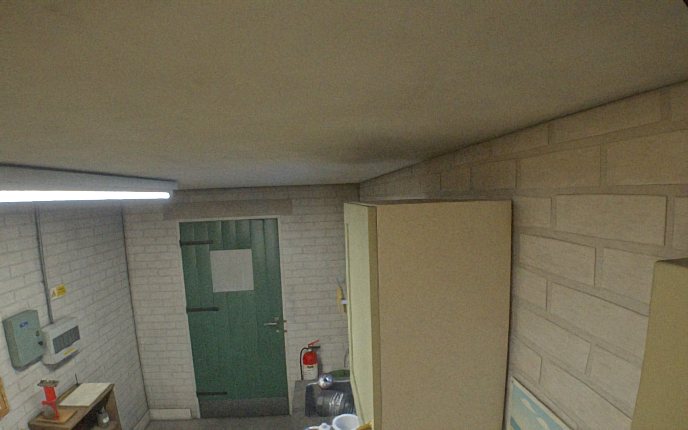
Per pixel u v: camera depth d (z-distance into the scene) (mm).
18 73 256
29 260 1976
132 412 3044
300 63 307
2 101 316
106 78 302
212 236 3226
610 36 243
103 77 299
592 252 501
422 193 1348
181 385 3354
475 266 724
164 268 3226
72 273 2396
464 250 719
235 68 309
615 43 255
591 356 505
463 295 729
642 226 408
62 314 2251
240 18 219
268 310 3335
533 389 660
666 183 369
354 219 945
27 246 1964
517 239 714
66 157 750
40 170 859
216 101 412
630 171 423
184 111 447
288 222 3264
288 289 3328
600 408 478
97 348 2629
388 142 803
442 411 754
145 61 275
